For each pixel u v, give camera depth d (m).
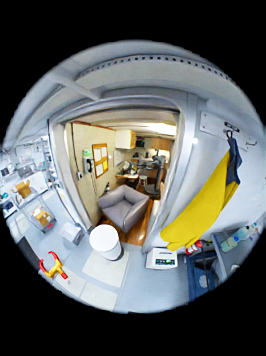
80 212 0.879
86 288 0.371
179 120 0.328
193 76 0.090
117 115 0.658
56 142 0.471
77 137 0.758
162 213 0.501
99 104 0.306
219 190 0.234
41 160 1.951
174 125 0.724
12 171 0.787
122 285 0.528
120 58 0.079
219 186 0.235
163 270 0.738
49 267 0.390
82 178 0.941
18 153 0.974
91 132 0.968
